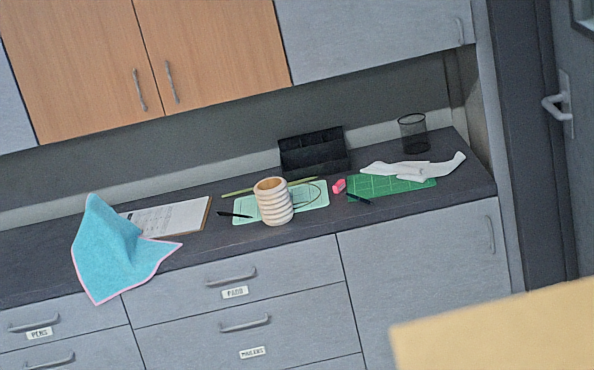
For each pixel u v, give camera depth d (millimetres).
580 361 929
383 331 2432
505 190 2316
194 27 2081
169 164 2713
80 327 2365
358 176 2517
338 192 2446
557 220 2267
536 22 2066
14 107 2125
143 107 2109
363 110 2688
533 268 2316
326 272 2351
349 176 2532
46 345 2379
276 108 2668
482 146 2587
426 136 2574
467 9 2107
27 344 2374
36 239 2634
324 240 2315
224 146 2703
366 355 2458
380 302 2397
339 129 2653
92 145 2674
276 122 2684
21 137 2155
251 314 2384
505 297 2417
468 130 2744
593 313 930
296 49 2117
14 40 2064
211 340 2407
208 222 2466
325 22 2097
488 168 2574
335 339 2432
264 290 2359
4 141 2156
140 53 2096
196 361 2429
